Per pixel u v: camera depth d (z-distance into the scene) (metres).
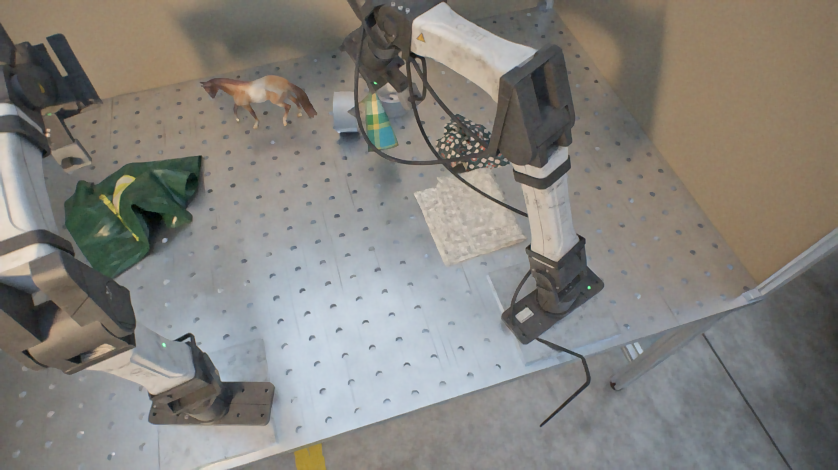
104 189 1.055
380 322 0.907
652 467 1.418
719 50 0.872
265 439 0.789
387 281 0.950
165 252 0.994
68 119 1.193
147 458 0.796
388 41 0.713
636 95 1.124
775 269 0.880
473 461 1.436
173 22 1.119
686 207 1.033
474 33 0.627
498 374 0.853
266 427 0.799
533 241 0.771
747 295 0.907
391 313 0.921
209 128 1.167
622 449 1.444
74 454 0.801
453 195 1.031
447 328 0.898
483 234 0.981
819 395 1.511
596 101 1.185
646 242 0.982
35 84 0.543
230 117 1.184
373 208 1.038
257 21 1.175
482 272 0.955
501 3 1.335
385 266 0.967
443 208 1.020
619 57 1.147
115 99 1.225
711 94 0.915
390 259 0.975
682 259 0.960
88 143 1.151
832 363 1.560
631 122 1.148
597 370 1.565
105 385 0.858
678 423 1.478
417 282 0.947
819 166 0.751
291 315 0.918
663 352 1.206
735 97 0.866
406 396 0.837
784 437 1.451
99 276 0.483
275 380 0.856
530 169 0.654
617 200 1.036
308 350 0.882
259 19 1.172
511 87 0.564
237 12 1.143
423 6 0.664
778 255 0.866
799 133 0.768
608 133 1.132
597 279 0.911
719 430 1.465
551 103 0.624
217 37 1.179
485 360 0.866
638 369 1.346
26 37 1.053
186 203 1.056
